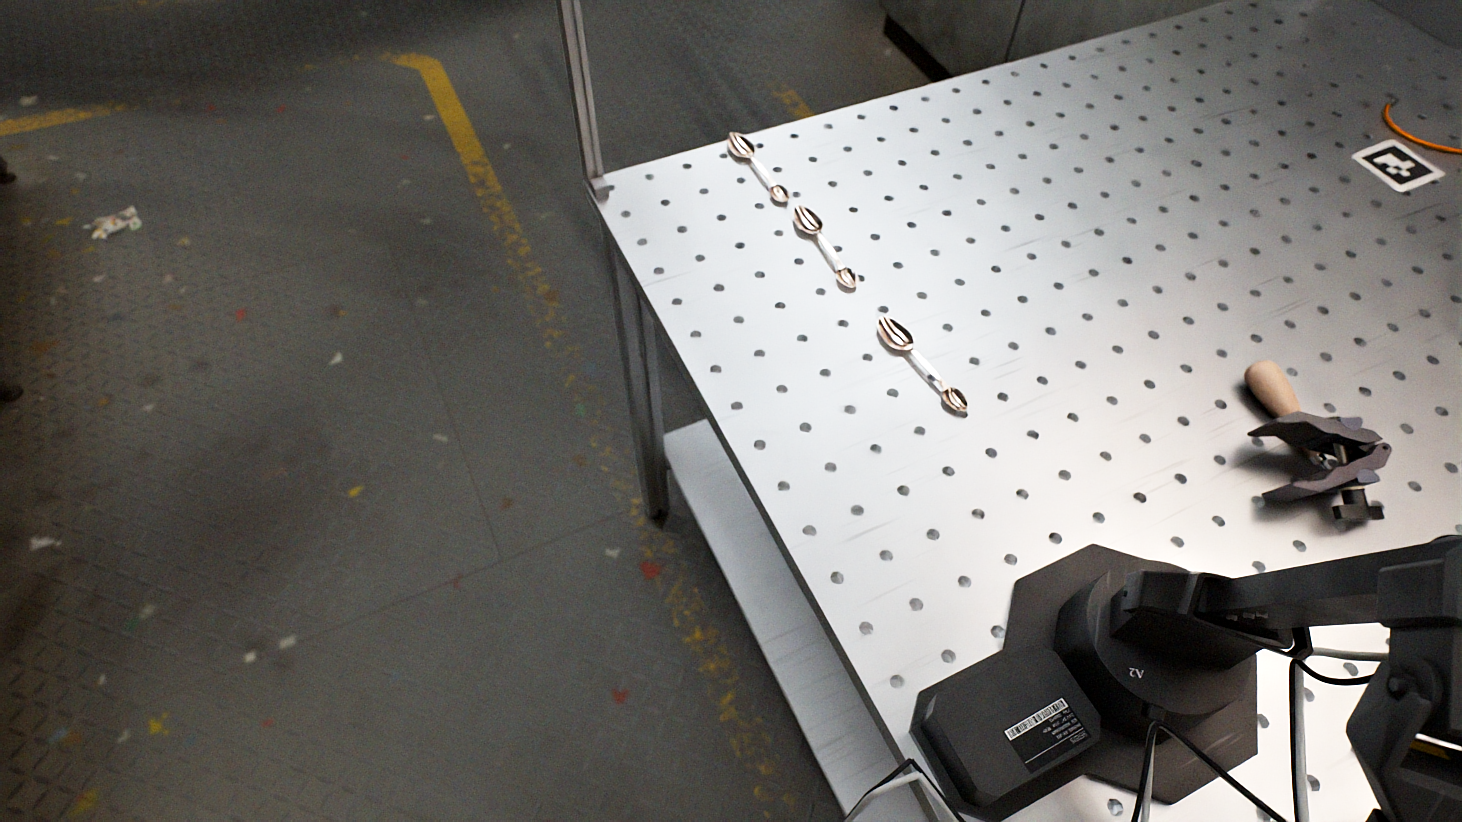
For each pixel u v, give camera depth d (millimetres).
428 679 1532
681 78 2607
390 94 2519
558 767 1452
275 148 2363
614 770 1452
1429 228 1045
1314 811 655
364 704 1503
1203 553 780
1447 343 937
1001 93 1182
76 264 2088
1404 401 889
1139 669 632
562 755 1464
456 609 1610
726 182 1056
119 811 1396
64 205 2205
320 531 1694
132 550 1659
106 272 2076
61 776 1424
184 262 2104
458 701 1511
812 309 939
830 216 1026
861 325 928
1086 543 782
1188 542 786
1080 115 1158
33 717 1477
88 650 1545
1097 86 1198
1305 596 445
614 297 1202
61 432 1810
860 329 924
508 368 1944
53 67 2537
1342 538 793
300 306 2033
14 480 1741
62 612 1584
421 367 1939
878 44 2746
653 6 2836
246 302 2035
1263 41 1276
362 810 1405
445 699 1512
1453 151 1127
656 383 1359
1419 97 1201
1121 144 1124
